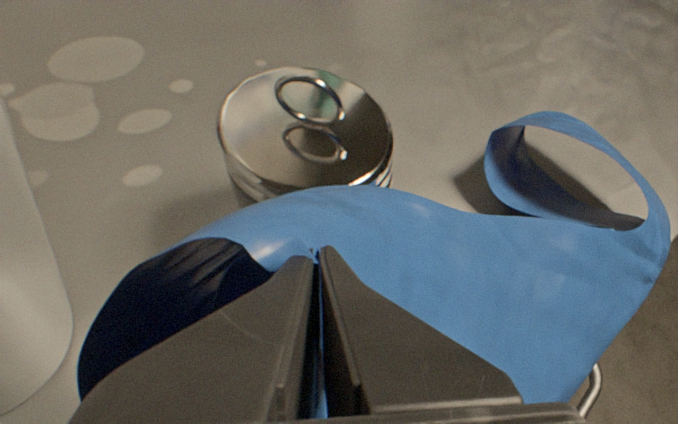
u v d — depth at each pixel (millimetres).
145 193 282
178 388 72
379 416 73
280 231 126
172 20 322
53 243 260
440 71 372
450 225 201
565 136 387
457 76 375
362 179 229
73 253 261
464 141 357
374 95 348
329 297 109
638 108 421
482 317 218
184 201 286
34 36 293
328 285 113
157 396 69
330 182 224
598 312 276
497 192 330
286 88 233
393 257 172
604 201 377
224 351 82
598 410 1315
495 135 324
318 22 354
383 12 375
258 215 131
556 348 258
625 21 453
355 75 349
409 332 97
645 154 405
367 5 372
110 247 267
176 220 282
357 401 82
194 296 201
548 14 426
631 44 445
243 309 96
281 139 224
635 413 1343
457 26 392
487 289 220
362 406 81
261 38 336
